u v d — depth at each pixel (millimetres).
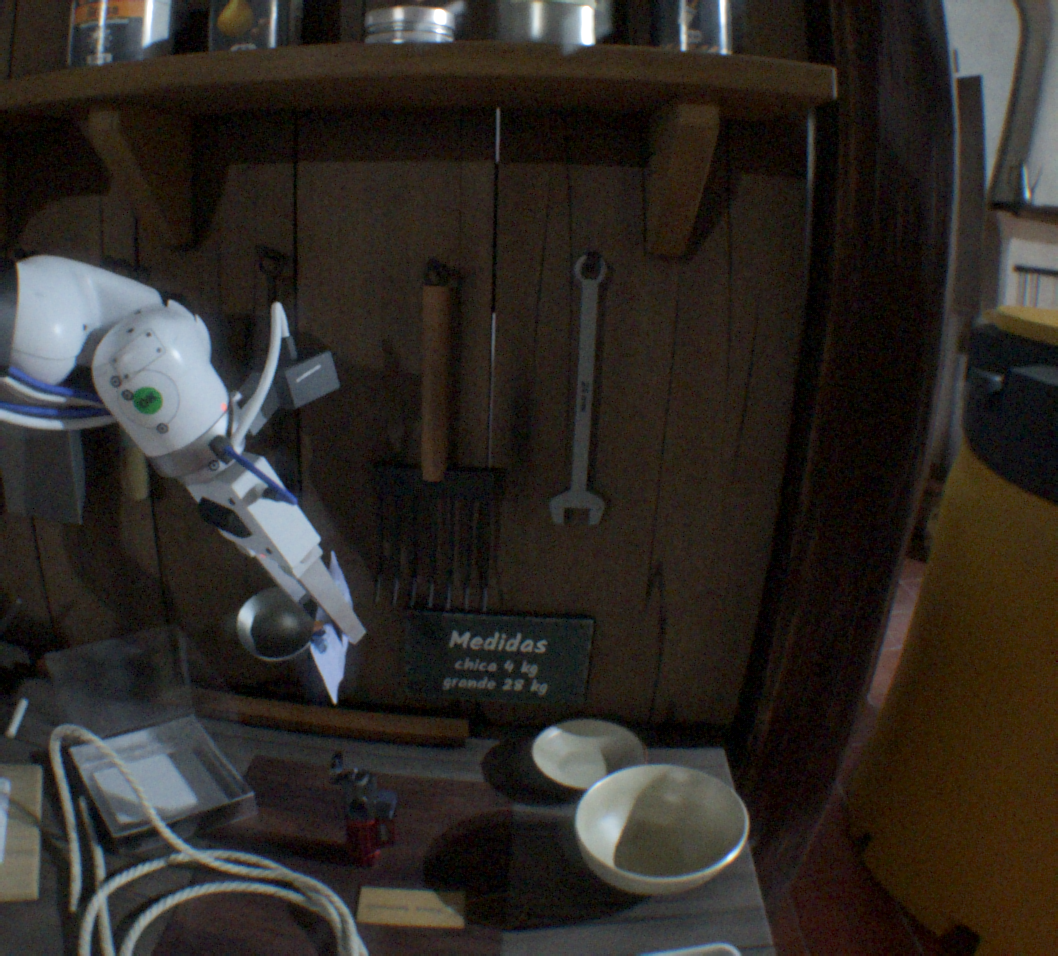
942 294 623
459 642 791
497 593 790
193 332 534
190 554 828
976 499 1190
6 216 779
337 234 742
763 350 712
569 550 772
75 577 858
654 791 627
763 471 733
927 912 1065
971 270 2707
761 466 732
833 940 1076
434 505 750
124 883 515
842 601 691
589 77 508
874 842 1250
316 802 668
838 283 639
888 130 601
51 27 738
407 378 760
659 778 628
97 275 538
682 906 508
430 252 735
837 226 632
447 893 547
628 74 503
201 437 511
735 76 493
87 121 720
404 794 687
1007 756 966
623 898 530
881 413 652
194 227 759
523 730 797
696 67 496
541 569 780
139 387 484
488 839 621
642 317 721
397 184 727
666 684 788
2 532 863
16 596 880
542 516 769
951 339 3137
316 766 725
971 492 1219
